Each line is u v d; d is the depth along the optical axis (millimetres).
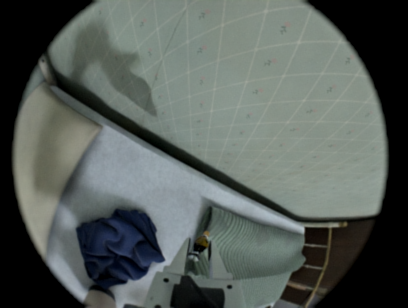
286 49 159
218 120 392
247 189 817
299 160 392
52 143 260
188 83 310
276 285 629
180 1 137
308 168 404
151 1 138
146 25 190
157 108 442
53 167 260
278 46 161
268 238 617
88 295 209
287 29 128
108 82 389
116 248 342
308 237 924
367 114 142
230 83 271
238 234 540
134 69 313
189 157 709
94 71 349
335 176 363
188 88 325
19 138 185
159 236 465
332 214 685
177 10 154
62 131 284
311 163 375
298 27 115
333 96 176
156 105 429
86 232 309
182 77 299
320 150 311
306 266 692
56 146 268
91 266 267
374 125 142
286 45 153
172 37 210
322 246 686
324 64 140
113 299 271
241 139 427
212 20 161
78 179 378
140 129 633
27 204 178
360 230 493
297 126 289
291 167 444
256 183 686
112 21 178
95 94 483
